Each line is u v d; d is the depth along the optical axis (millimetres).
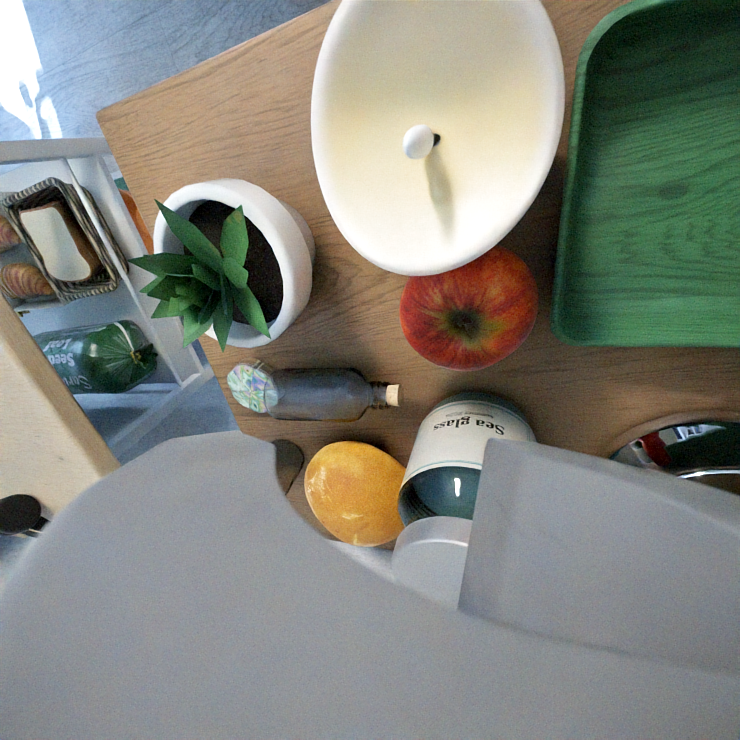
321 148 126
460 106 111
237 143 228
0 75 1106
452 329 189
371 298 252
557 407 249
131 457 682
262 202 189
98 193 601
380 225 130
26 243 642
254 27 837
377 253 129
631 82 157
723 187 165
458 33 98
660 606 52
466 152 116
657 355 212
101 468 310
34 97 1107
